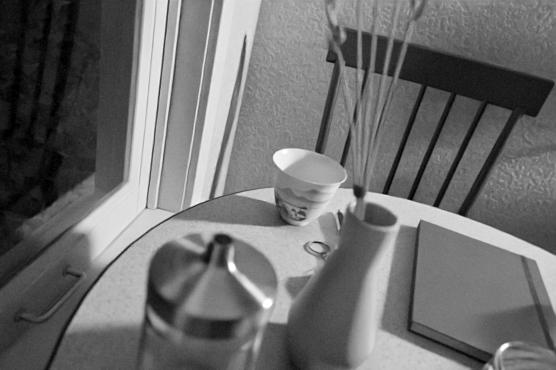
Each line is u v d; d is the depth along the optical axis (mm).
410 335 420
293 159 556
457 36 1006
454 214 668
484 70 934
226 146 1140
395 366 384
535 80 905
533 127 1056
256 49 1098
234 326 233
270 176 1232
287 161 552
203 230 489
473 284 494
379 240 303
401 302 459
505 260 556
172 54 747
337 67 966
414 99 1077
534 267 558
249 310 237
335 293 323
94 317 357
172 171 854
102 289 383
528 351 363
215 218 514
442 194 1010
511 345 375
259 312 240
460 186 1145
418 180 1020
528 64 1005
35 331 592
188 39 744
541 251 628
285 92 1128
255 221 528
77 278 686
